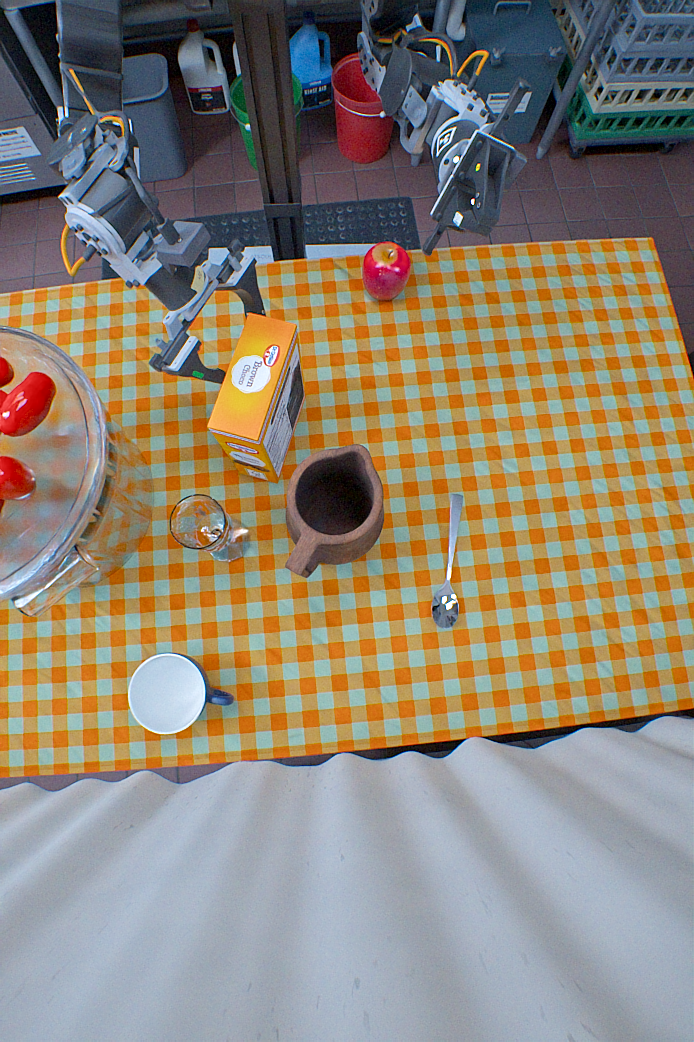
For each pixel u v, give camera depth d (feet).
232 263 1.553
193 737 1.989
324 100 5.609
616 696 2.010
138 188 1.110
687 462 2.203
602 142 5.186
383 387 2.277
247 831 1.337
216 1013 0.705
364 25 1.777
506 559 2.122
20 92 4.034
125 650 2.056
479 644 2.055
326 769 1.873
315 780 1.797
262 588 2.104
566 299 2.365
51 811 1.616
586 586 2.098
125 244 1.290
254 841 1.289
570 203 5.411
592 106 4.813
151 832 1.478
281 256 2.727
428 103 1.533
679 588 2.093
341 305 2.361
